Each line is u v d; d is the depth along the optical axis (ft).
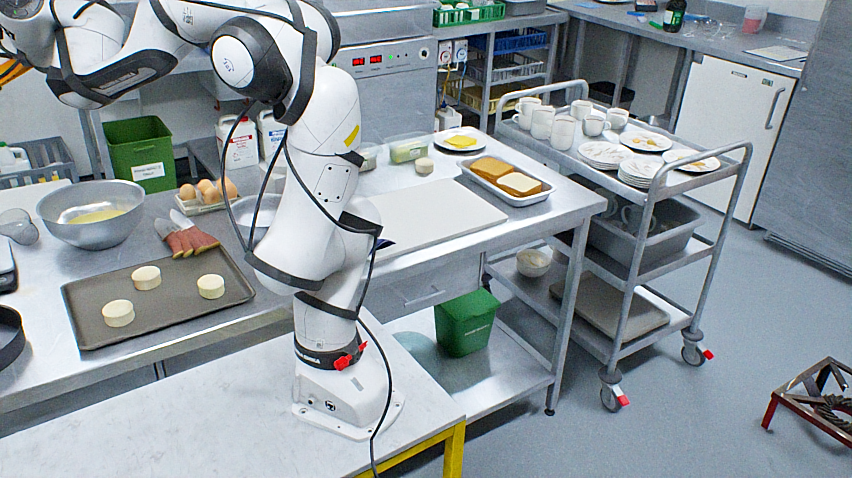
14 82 11.040
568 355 8.850
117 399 4.037
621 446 7.521
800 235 10.814
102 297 4.777
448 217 5.908
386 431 3.869
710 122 12.088
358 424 3.825
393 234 5.616
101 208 5.666
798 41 12.125
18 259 5.187
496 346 7.957
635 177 6.899
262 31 2.819
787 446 7.622
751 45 11.833
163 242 5.466
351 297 3.712
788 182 10.752
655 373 8.601
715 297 10.140
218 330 4.545
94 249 5.294
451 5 13.464
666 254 7.732
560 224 6.151
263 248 3.294
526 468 7.206
